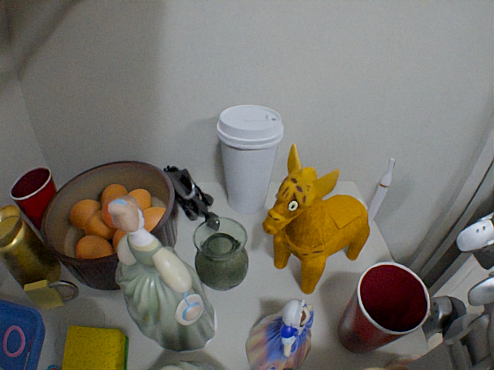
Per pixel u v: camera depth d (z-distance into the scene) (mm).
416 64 348
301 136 434
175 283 179
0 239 205
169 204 321
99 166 378
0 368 172
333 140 442
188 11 292
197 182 483
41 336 219
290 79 368
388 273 242
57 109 355
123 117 384
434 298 516
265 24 312
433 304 507
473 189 528
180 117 396
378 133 436
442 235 644
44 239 260
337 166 480
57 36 278
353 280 331
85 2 255
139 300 197
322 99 391
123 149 423
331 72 362
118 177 403
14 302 254
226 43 327
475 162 473
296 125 420
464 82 363
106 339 222
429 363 105
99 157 428
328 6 295
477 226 182
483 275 703
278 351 209
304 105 397
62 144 400
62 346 228
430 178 518
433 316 489
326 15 304
